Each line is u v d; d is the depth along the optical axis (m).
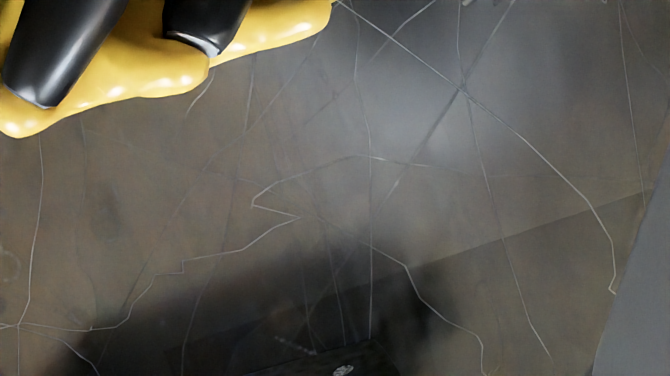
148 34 0.176
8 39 0.186
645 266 0.090
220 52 0.175
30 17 0.172
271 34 0.183
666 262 0.086
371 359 0.236
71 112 0.184
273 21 0.182
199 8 0.172
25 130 0.178
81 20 0.170
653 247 0.089
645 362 0.089
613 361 0.097
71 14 0.170
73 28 0.171
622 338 0.095
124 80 0.180
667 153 0.087
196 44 0.174
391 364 0.232
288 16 0.182
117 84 0.181
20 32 0.174
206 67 0.175
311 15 0.182
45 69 0.173
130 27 0.179
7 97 0.177
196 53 0.173
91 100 0.184
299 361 0.245
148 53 0.175
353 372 0.235
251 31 0.184
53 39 0.171
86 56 0.174
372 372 0.232
